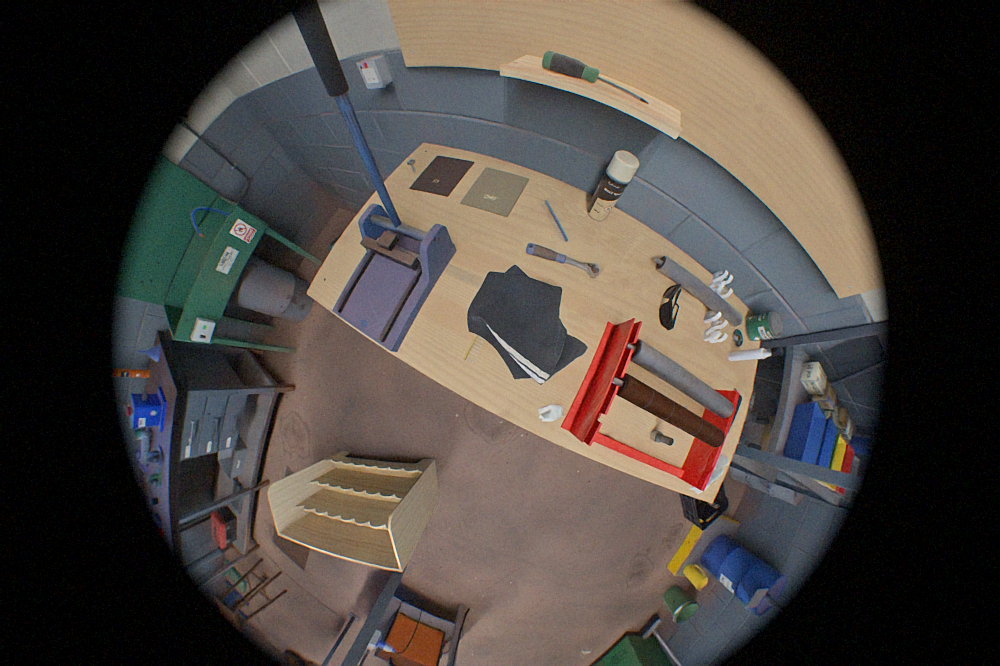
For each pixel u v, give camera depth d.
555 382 0.458
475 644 0.957
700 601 0.805
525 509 1.199
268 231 0.781
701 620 0.671
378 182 0.282
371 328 0.444
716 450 0.345
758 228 0.289
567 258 0.482
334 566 1.079
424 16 0.172
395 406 1.304
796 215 0.187
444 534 1.168
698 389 0.353
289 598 0.952
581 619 1.000
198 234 0.562
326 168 0.939
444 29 0.198
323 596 1.001
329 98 0.425
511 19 0.165
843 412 0.303
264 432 1.091
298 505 0.736
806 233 0.191
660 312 0.475
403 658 0.552
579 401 0.447
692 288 0.453
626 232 0.513
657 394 0.357
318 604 0.973
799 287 0.294
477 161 0.554
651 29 0.111
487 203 0.520
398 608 0.869
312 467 0.934
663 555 1.084
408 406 1.304
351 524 0.795
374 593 1.047
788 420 0.360
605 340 0.465
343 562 1.093
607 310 0.480
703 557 0.932
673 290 0.455
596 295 0.485
